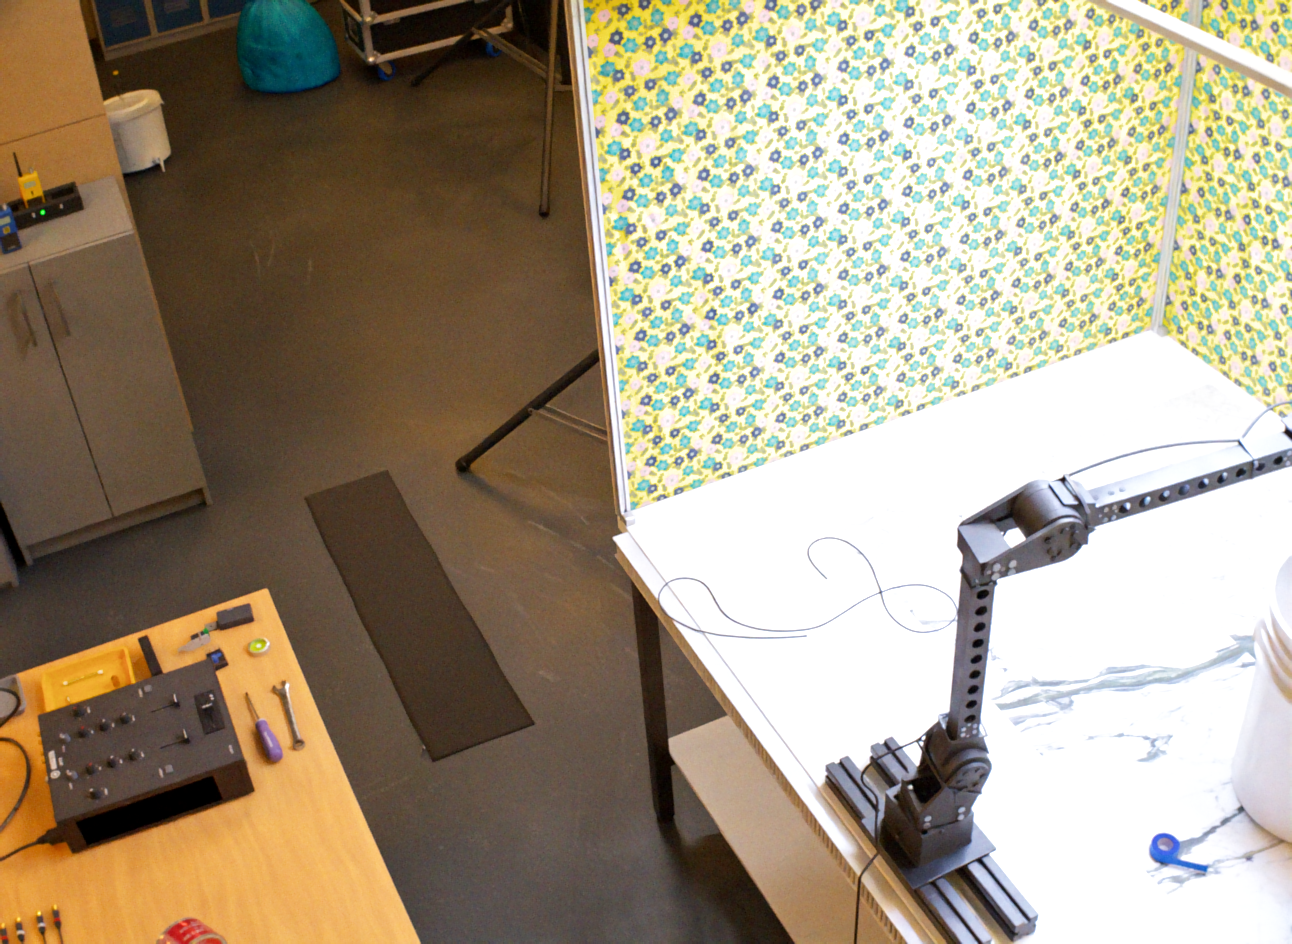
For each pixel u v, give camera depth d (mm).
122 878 2135
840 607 2403
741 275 2475
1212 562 2416
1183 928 1829
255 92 6815
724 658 2326
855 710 2212
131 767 2210
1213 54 1702
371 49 6584
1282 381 2706
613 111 2201
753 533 2573
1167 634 2286
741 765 2946
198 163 6177
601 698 3443
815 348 2636
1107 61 2576
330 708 3466
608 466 4184
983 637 1715
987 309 2776
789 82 2309
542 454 4253
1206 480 1681
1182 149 2762
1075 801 2028
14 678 2491
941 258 2654
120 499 3988
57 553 4019
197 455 4033
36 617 3795
